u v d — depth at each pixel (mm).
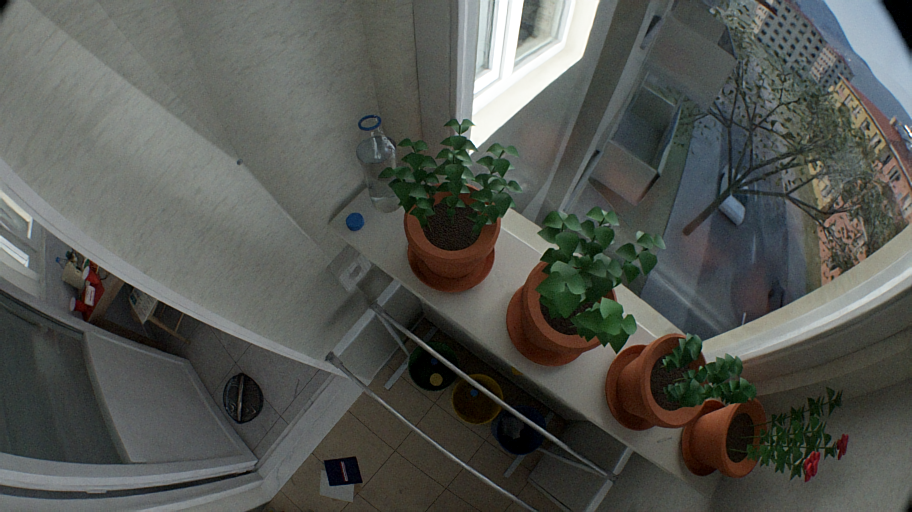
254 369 1634
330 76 380
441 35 338
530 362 478
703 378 288
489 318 506
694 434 395
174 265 335
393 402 1587
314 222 562
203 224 350
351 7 315
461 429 1533
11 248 493
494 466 1454
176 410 1131
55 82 76
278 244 510
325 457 1461
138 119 191
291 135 396
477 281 514
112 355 912
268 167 397
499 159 355
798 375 278
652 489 559
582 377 467
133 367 1025
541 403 1536
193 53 200
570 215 295
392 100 469
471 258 419
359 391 1607
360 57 396
